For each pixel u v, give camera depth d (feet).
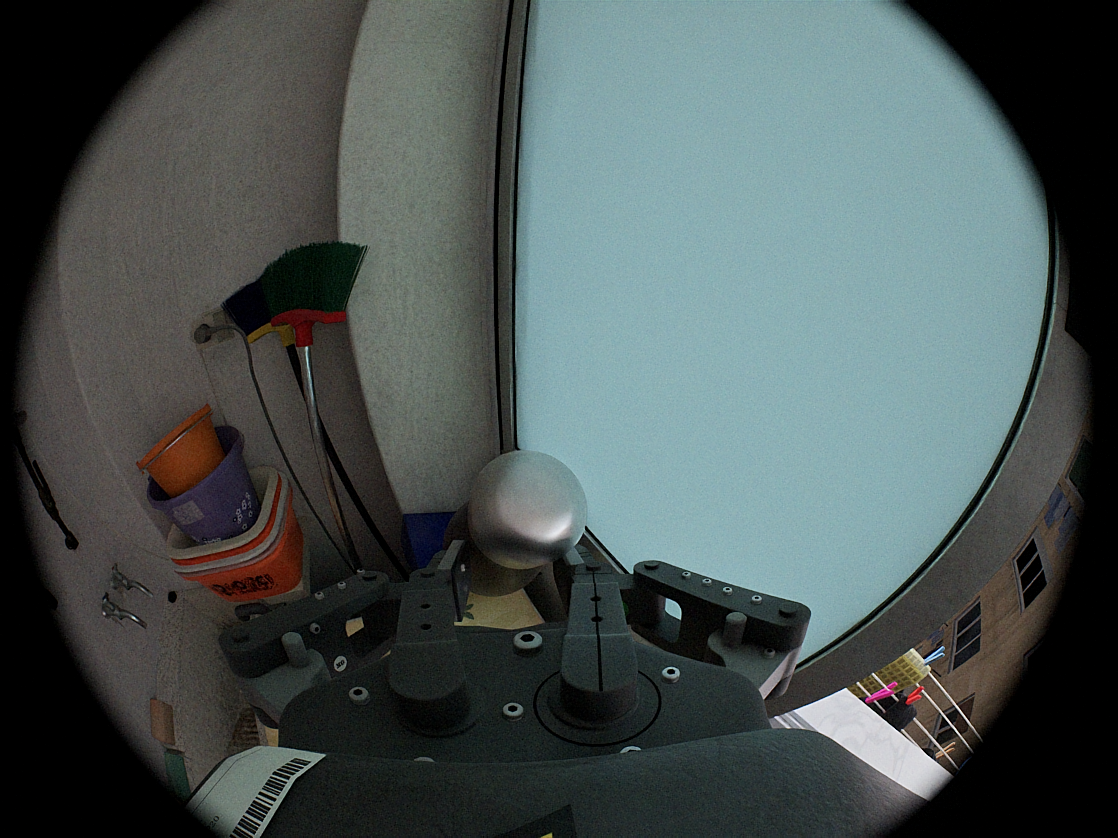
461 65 0.880
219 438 1.472
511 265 1.410
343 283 1.109
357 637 0.216
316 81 0.805
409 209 1.231
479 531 0.301
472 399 1.959
